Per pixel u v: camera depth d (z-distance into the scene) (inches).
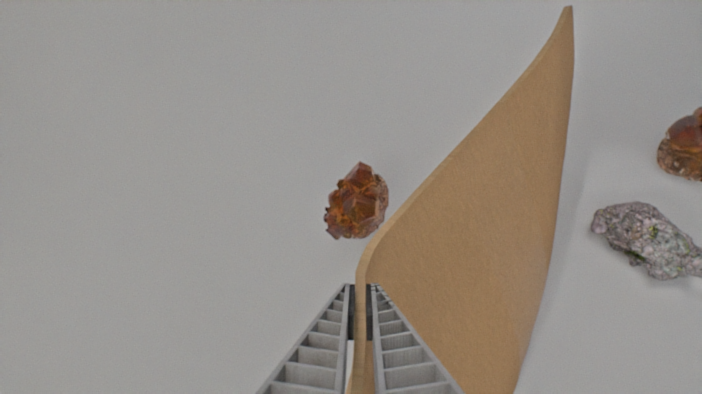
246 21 20.39
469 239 9.72
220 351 18.03
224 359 17.91
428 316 9.40
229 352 17.88
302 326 17.03
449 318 9.93
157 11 22.40
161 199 20.33
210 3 21.31
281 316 17.39
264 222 18.34
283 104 18.98
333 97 18.23
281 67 19.33
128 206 20.92
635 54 14.71
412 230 8.35
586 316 13.93
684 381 12.84
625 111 14.52
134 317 19.74
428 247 8.83
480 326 10.82
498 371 11.97
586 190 14.52
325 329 5.71
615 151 14.43
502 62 16.14
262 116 19.24
